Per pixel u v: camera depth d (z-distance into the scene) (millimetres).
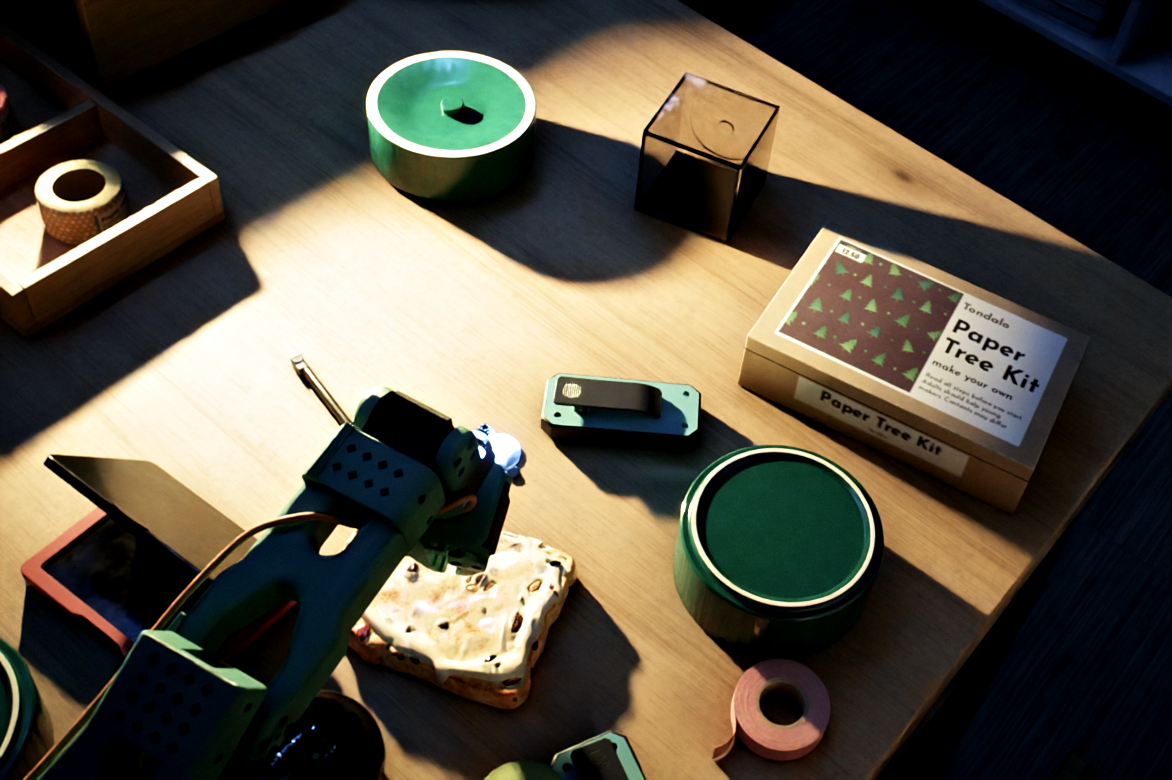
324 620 572
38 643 742
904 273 968
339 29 1134
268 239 965
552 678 774
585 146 1083
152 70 1065
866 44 2509
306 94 1074
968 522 892
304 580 581
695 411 898
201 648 568
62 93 1001
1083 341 950
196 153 1012
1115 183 2345
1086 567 1792
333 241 973
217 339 899
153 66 1069
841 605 784
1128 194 2330
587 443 888
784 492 829
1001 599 856
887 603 841
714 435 908
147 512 730
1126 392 992
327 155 1031
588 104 1118
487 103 1038
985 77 2496
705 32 1209
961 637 833
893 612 837
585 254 1003
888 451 914
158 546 703
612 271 995
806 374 903
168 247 939
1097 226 2261
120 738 524
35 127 953
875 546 814
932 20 2594
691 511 810
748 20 2503
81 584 755
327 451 604
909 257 980
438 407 889
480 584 787
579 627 798
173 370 877
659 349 952
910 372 905
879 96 2409
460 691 752
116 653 744
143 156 977
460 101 1025
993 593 858
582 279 985
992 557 876
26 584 761
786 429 921
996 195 1120
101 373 867
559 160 1067
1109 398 986
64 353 873
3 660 684
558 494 858
